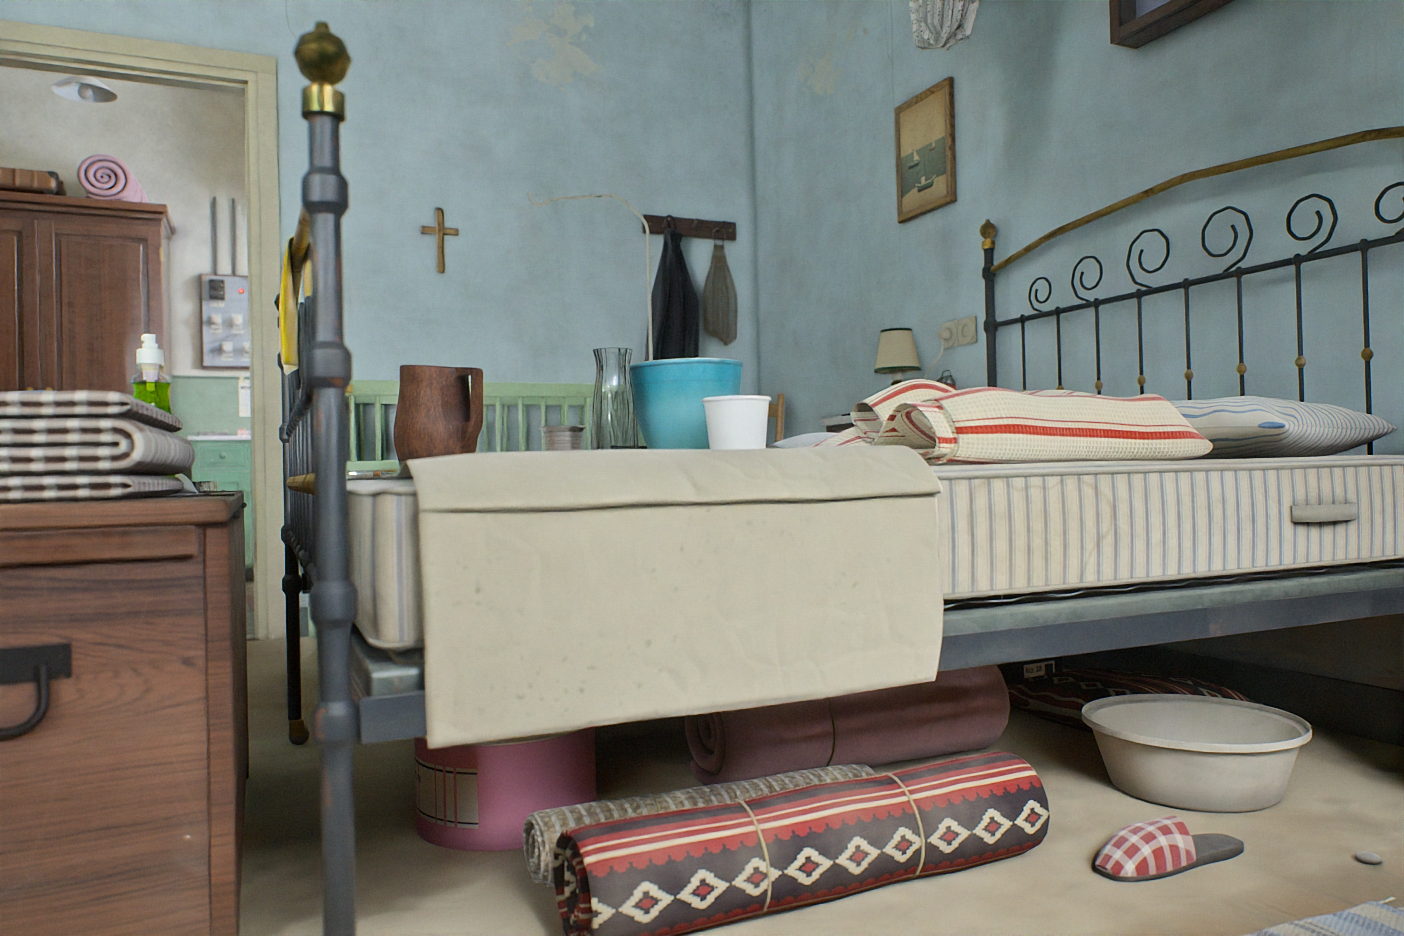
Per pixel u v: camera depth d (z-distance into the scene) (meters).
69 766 0.984
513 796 1.531
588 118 4.174
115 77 3.590
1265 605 1.415
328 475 0.908
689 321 4.170
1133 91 2.541
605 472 1.041
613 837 1.187
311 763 2.025
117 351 5.153
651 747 2.084
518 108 4.053
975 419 1.382
